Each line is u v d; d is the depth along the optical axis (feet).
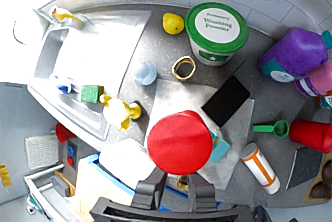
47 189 4.206
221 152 1.131
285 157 1.012
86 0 1.392
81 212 1.497
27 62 1.879
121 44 1.451
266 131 1.019
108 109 0.968
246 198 1.102
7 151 2.162
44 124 4.232
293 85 1.004
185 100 1.276
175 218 0.280
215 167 1.202
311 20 0.418
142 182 0.397
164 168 0.509
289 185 0.930
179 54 1.294
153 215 0.291
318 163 0.797
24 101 2.984
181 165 0.494
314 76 0.618
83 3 1.483
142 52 1.379
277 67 0.799
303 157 0.905
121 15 1.451
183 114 0.496
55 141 4.780
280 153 1.035
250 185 1.104
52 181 4.474
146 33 1.374
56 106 1.697
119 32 1.469
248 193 1.102
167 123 0.508
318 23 0.366
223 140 1.125
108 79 1.480
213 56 0.952
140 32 1.376
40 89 1.873
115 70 1.463
